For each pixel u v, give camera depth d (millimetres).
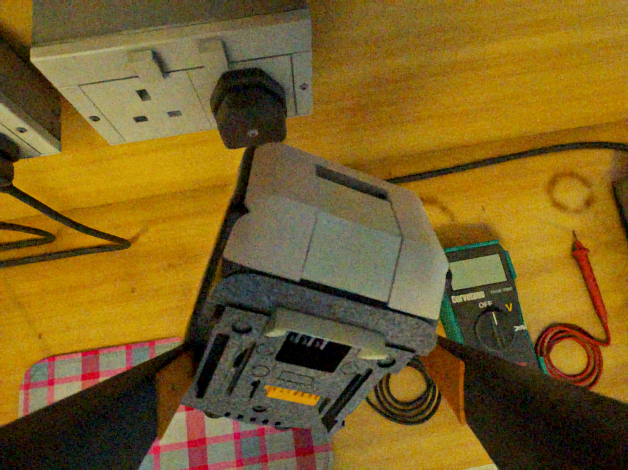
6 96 238
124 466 87
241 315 114
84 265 458
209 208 477
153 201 479
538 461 73
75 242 465
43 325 439
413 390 420
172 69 231
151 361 117
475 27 308
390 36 302
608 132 505
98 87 234
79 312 443
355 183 141
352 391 141
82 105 246
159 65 223
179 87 246
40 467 62
